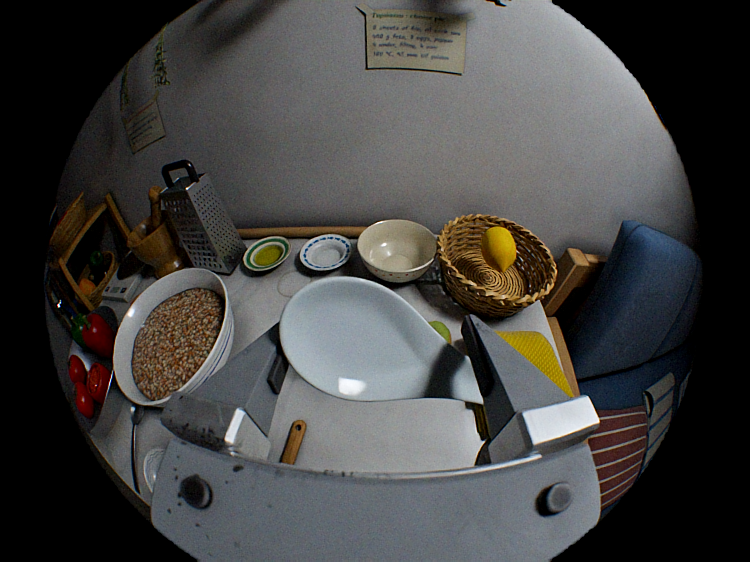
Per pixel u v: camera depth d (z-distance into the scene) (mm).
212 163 428
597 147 321
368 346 90
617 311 408
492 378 67
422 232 453
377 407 297
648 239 305
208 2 133
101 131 283
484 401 72
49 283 411
